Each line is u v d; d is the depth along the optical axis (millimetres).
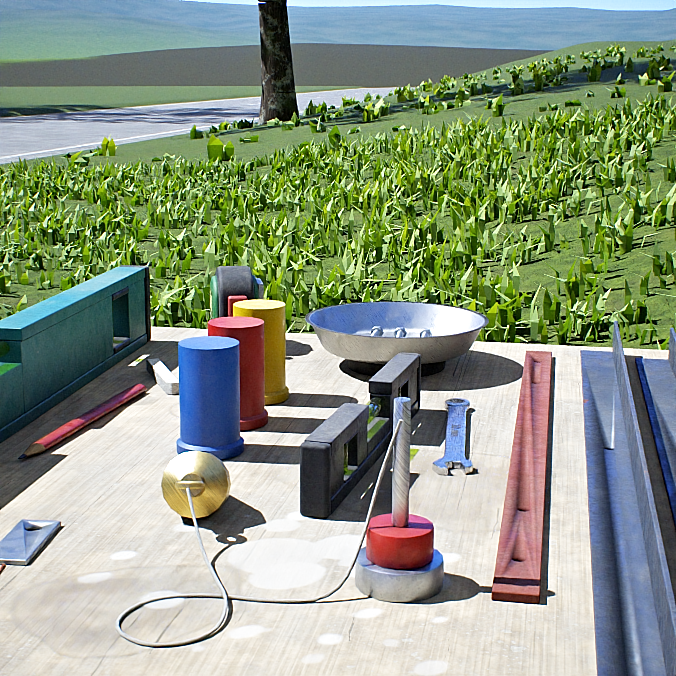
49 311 865
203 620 535
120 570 588
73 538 627
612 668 489
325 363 1005
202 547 597
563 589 570
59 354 878
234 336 802
